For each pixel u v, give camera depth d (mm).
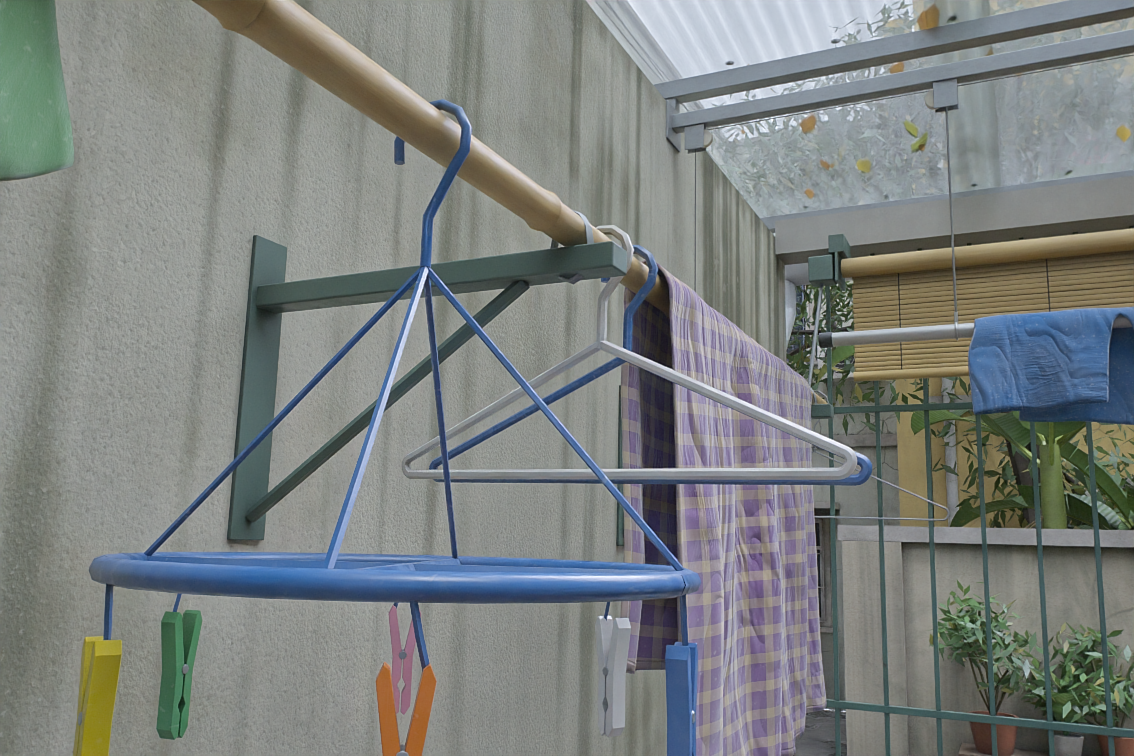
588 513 1447
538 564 627
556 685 1321
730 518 974
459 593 354
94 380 685
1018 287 2338
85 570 670
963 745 3619
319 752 878
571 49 1481
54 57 348
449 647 1083
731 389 1042
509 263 715
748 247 2420
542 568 494
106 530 687
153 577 371
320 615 889
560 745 1322
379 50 1021
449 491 613
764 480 722
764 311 2539
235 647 792
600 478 502
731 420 1039
